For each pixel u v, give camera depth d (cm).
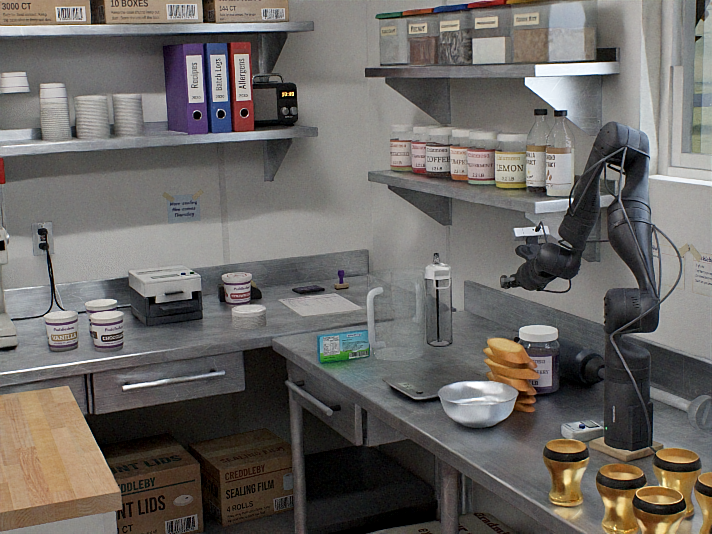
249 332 333.3
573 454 194.4
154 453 355.3
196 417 399.1
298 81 395.1
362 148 410.4
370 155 412.1
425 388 264.9
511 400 236.9
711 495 177.0
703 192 249.9
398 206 395.0
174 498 343.5
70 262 370.3
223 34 373.1
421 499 370.5
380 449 433.4
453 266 362.1
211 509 361.2
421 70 313.8
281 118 377.5
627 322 215.3
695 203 252.7
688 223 255.6
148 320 344.6
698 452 221.8
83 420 245.7
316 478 392.3
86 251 372.0
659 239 265.7
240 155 390.1
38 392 268.2
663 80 266.9
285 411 414.3
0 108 352.6
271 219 399.2
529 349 268.9
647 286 217.1
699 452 221.8
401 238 395.6
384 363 294.4
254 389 407.3
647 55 265.3
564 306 305.8
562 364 270.5
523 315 321.1
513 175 292.4
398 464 403.5
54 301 367.5
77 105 345.8
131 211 376.5
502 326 330.7
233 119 359.8
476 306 345.9
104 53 363.9
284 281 402.6
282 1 360.9
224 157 387.7
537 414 248.5
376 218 413.3
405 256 394.2
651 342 269.6
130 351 315.4
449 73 299.2
